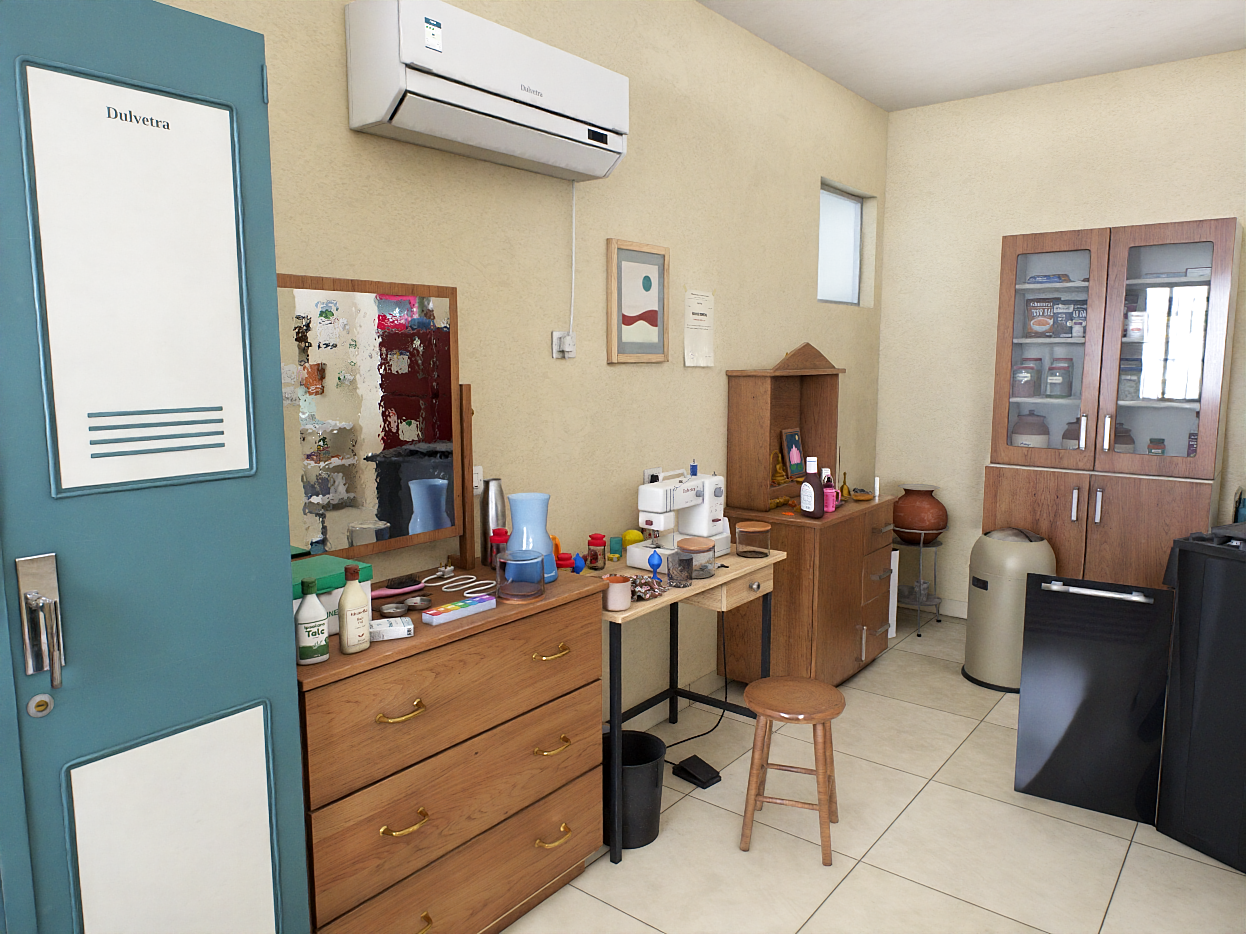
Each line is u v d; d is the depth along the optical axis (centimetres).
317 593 178.0
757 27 346.2
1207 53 376.5
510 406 260.7
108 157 124.0
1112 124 403.6
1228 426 387.3
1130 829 261.9
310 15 200.1
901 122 464.2
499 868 205.6
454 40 206.7
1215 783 243.9
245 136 139.7
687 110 321.0
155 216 129.7
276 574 150.0
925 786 288.0
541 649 211.4
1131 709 260.0
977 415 454.7
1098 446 383.1
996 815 269.9
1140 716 258.9
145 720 134.4
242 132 139.3
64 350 121.5
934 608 479.0
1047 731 273.5
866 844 254.0
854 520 358.8
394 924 181.6
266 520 147.8
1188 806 251.3
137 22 125.8
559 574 234.1
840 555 350.3
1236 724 238.1
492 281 251.1
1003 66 393.4
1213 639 242.4
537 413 270.2
